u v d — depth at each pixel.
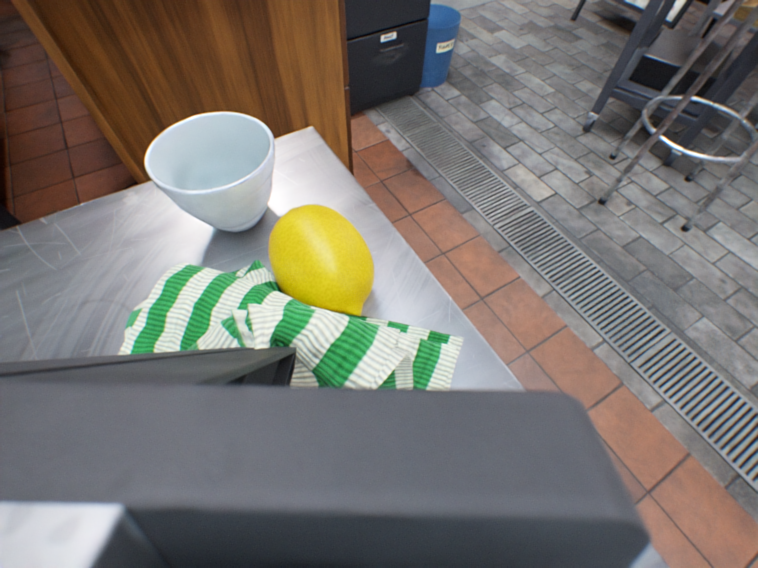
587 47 2.096
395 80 1.654
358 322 0.130
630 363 1.074
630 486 0.902
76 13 0.625
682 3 1.840
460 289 1.204
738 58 1.497
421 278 0.238
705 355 1.091
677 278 1.239
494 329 1.128
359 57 1.483
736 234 1.351
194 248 0.248
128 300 0.226
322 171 0.291
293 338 0.120
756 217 1.398
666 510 0.876
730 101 1.820
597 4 2.414
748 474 0.922
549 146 1.610
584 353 1.090
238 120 0.237
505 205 1.417
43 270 0.237
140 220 0.261
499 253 1.290
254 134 0.238
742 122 1.239
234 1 0.728
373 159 1.547
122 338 0.212
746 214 1.406
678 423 0.985
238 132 0.242
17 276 0.234
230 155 0.252
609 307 1.175
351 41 1.418
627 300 1.190
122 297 0.227
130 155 0.783
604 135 1.660
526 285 1.216
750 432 0.984
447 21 1.757
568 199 1.437
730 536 0.850
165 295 0.190
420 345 0.182
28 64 1.914
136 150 0.833
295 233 0.188
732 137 1.664
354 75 1.529
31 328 0.215
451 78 1.900
